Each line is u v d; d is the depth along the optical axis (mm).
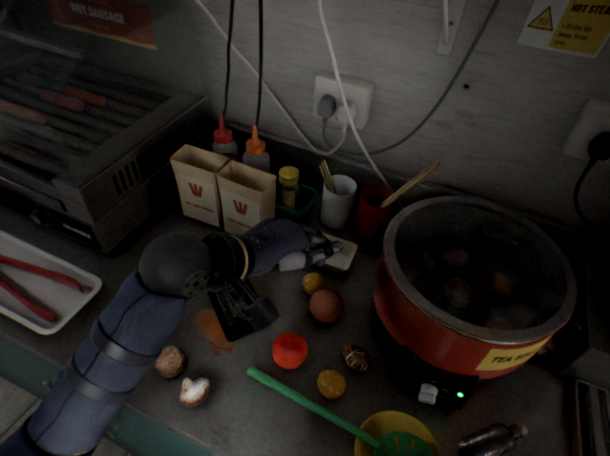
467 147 769
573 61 608
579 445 573
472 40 648
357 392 633
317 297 689
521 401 634
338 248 558
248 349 675
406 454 555
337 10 708
